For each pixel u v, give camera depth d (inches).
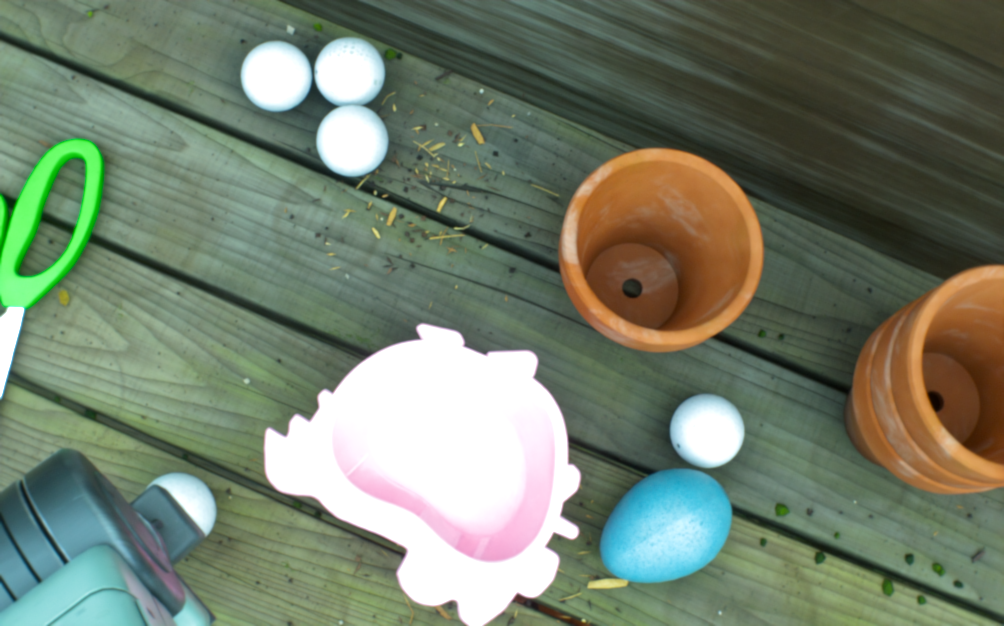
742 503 28.59
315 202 29.49
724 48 28.46
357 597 27.29
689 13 27.80
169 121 29.67
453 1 31.88
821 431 29.18
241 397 28.18
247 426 28.02
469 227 29.79
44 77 29.67
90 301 28.41
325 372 28.49
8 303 27.91
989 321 25.60
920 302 24.27
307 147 29.77
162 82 29.90
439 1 32.12
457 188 29.89
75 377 27.94
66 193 29.00
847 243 30.43
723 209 26.71
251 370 28.35
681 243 28.75
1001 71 25.38
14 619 14.03
